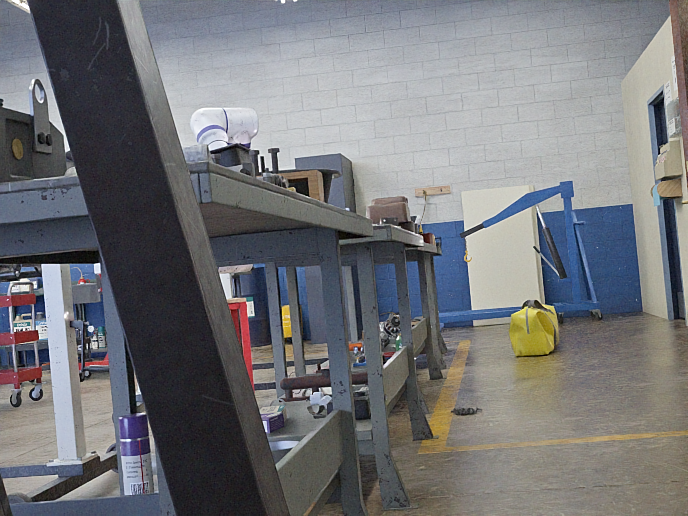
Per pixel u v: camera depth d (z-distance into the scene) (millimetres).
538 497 3203
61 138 1365
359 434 3231
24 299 7743
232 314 5022
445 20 12336
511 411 5069
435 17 12351
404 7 12399
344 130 12489
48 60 717
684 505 2940
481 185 12277
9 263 2314
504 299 12042
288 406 4025
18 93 13022
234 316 5023
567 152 12149
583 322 11065
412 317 12379
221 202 1183
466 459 3934
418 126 12374
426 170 12361
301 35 12559
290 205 1601
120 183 711
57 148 1351
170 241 706
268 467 736
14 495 3354
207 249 750
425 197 12270
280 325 4560
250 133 4712
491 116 12264
